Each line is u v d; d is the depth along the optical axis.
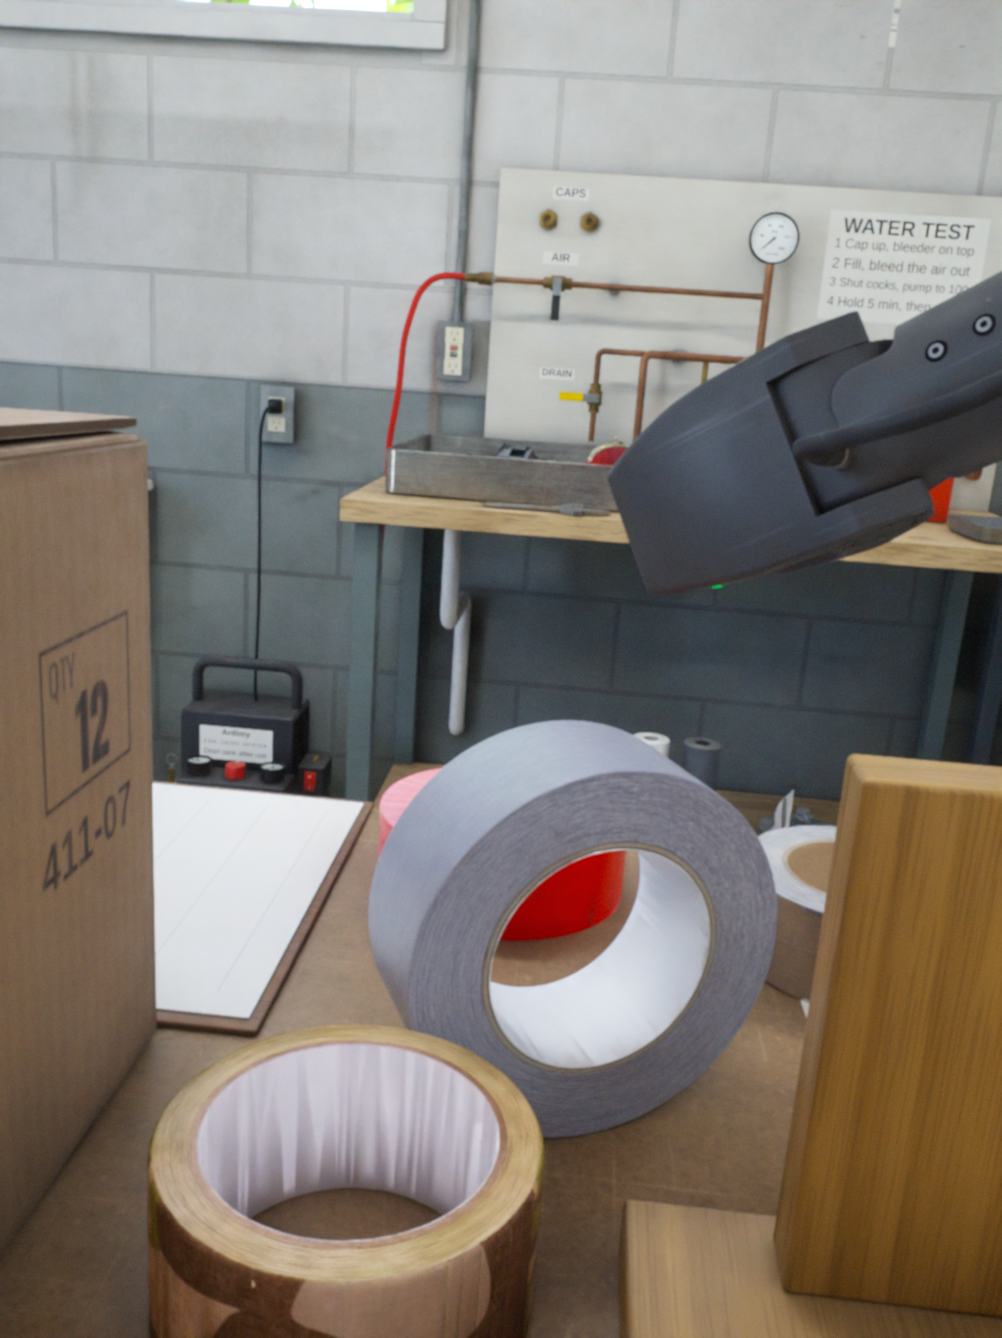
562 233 2.254
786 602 2.432
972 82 2.153
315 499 2.458
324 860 0.562
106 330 2.402
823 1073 0.278
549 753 0.364
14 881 0.298
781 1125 0.394
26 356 2.430
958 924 0.265
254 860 0.557
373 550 1.876
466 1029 0.354
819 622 2.437
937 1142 0.280
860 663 2.452
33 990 0.314
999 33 2.129
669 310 2.274
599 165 2.243
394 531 2.461
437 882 0.340
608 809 0.350
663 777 0.354
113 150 2.309
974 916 0.264
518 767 0.360
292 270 2.341
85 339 2.411
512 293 2.290
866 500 0.439
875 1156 0.282
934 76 2.156
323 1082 0.337
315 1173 0.345
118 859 0.367
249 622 2.540
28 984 0.311
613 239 2.249
